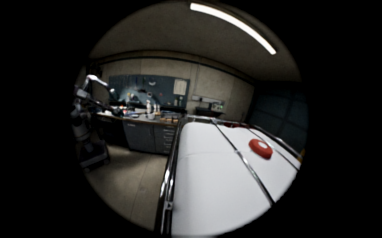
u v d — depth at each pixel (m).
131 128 1.089
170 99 1.591
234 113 1.957
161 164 1.225
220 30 0.503
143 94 1.465
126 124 1.048
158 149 1.329
